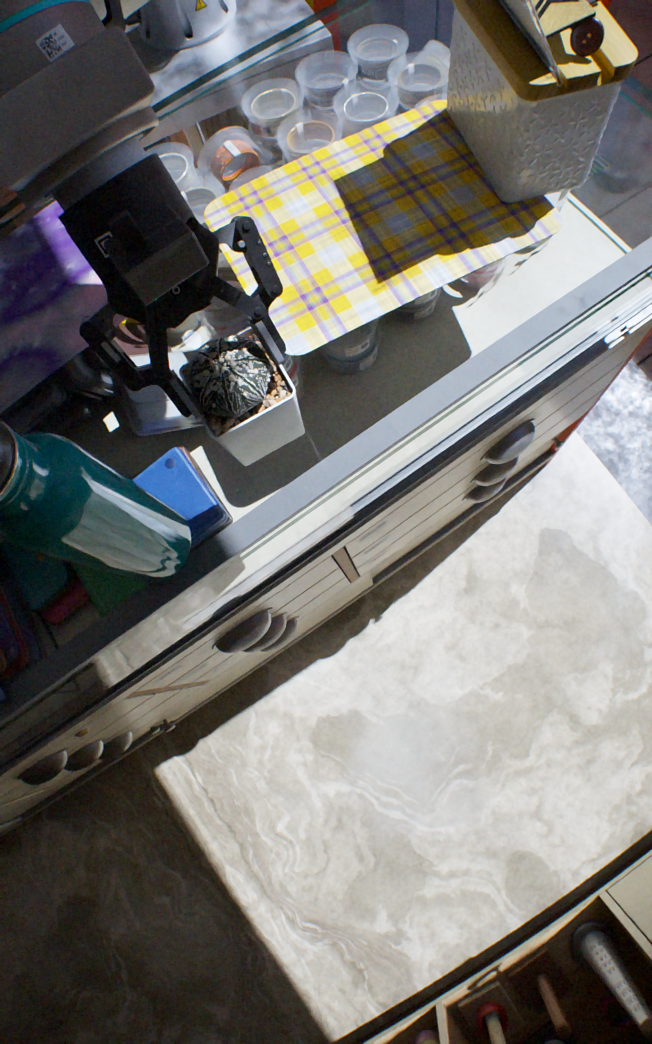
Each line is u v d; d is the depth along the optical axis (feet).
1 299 1.941
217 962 4.078
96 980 4.146
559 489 4.627
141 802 4.474
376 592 4.638
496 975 3.529
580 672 4.270
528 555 4.540
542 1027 3.380
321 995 3.921
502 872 3.988
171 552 1.463
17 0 0.723
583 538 4.508
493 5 1.370
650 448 4.596
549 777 4.115
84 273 1.906
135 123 0.893
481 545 4.611
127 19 2.337
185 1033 3.962
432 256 1.726
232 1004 3.980
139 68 0.784
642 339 2.610
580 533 4.520
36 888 4.395
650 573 4.363
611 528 4.493
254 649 2.861
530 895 3.913
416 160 1.830
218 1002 3.996
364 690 4.469
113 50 0.759
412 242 1.748
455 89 1.709
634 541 4.441
